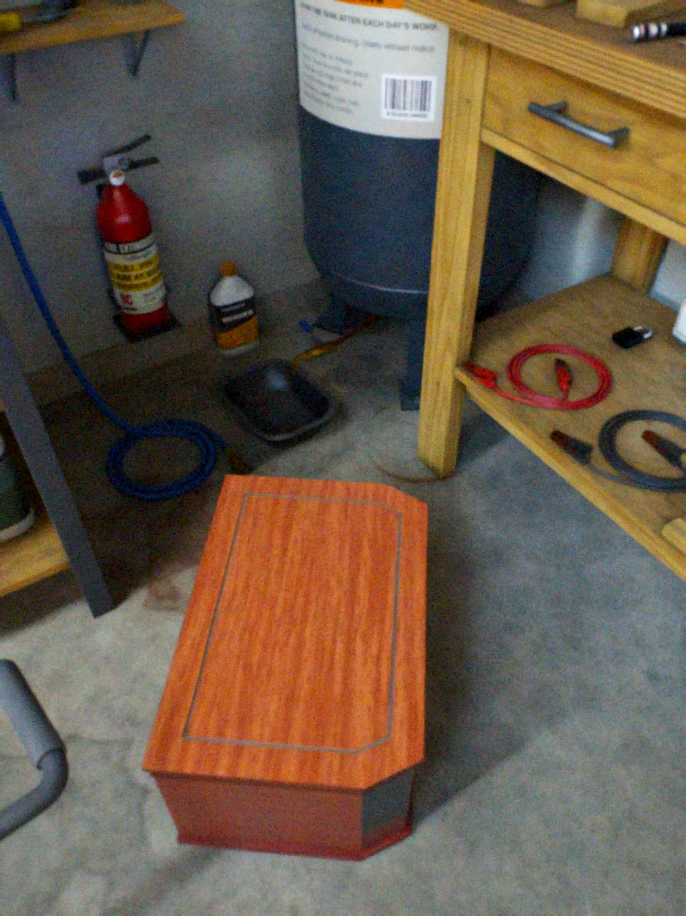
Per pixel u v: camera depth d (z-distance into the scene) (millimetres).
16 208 1483
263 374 1770
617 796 1109
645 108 832
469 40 1023
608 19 816
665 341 1415
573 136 932
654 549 1148
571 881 1029
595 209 1634
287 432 1684
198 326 1875
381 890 1023
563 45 816
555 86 927
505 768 1141
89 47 1384
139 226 1517
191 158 1613
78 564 1240
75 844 1070
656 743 1166
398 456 1631
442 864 1046
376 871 1040
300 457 1633
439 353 1389
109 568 1422
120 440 1656
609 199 925
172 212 1663
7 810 771
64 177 1497
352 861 1050
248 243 1815
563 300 1520
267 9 1514
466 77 1055
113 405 1766
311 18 1287
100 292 1685
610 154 895
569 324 1459
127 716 1208
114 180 1459
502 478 1580
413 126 1301
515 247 1551
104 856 1059
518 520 1496
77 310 1681
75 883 1034
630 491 1140
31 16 1243
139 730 1191
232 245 1795
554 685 1238
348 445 1658
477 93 1048
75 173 1503
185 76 1506
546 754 1156
